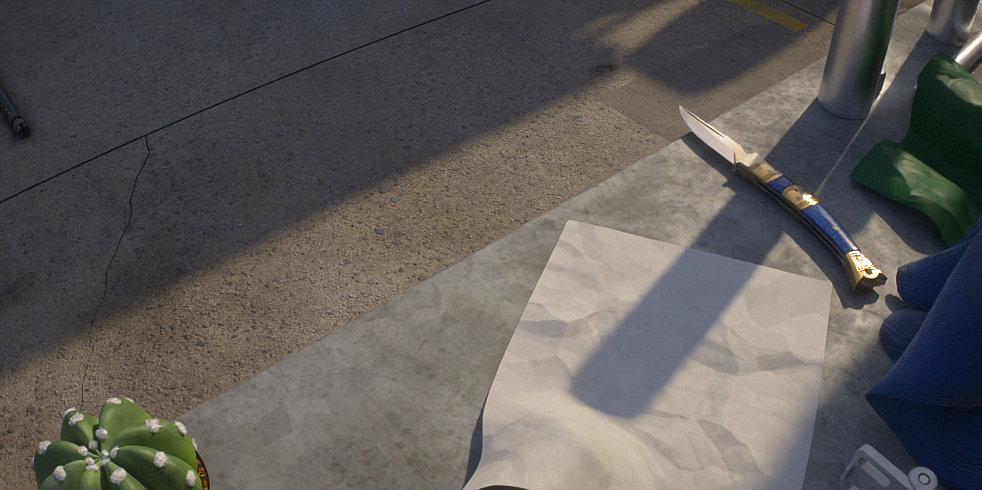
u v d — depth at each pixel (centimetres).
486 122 199.7
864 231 48.1
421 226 171.4
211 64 219.7
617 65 221.7
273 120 199.3
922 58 65.2
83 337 145.9
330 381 39.1
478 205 176.7
